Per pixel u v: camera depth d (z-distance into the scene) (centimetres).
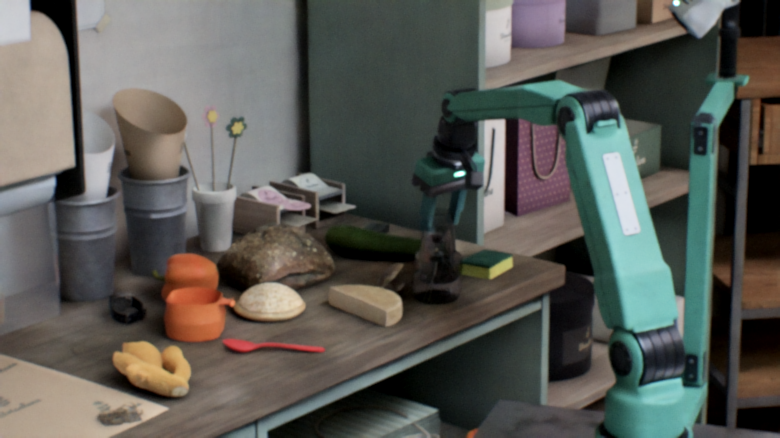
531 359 318.2
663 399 255.4
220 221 319.2
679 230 398.5
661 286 257.1
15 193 263.0
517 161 358.5
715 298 521.6
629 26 370.6
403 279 305.9
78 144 270.4
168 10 321.8
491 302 297.8
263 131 345.8
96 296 296.6
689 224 273.8
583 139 258.1
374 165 340.7
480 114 281.7
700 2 289.1
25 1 257.0
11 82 256.4
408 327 283.7
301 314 289.7
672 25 371.3
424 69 328.2
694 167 271.4
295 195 329.9
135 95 309.8
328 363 269.2
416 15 326.8
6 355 273.1
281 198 330.2
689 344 278.5
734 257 419.9
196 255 294.9
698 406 275.6
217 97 334.8
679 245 399.3
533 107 268.0
